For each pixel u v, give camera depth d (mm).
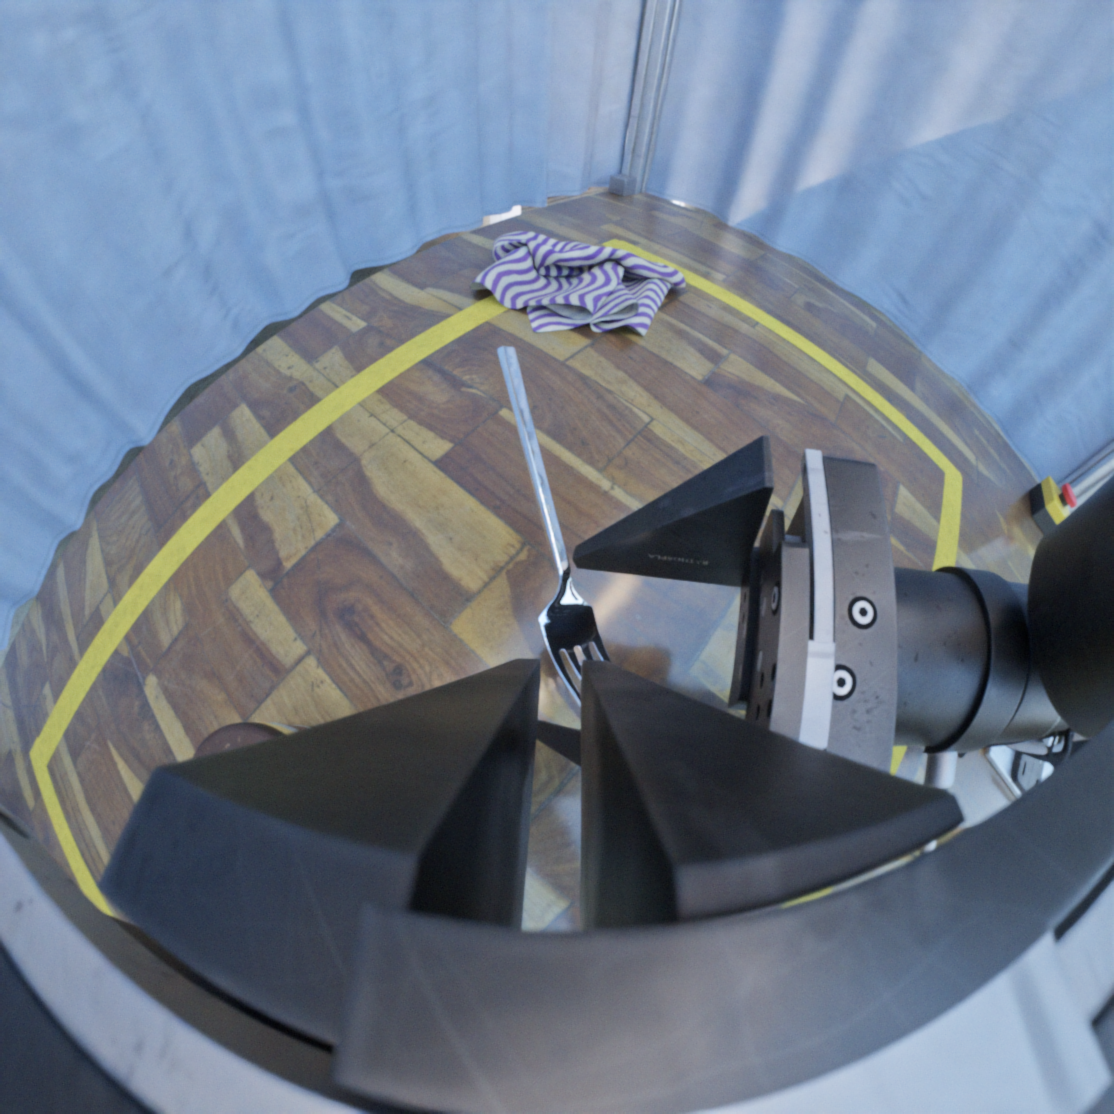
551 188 509
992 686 59
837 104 233
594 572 252
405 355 326
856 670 72
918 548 276
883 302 457
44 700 163
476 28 187
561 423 299
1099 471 217
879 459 315
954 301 336
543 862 181
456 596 241
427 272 392
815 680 71
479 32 197
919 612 75
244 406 301
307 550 247
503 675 74
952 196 225
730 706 130
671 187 539
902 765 200
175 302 232
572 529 263
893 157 245
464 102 270
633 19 237
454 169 355
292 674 214
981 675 63
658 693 58
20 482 150
